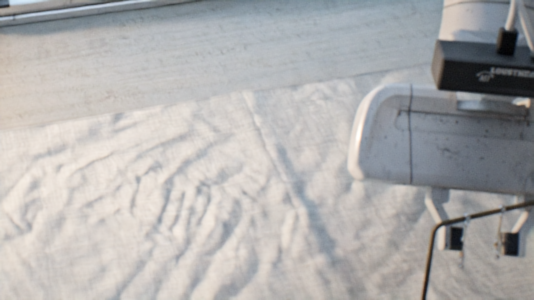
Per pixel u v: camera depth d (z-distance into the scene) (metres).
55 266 1.064
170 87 1.280
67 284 1.045
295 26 1.366
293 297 1.020
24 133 1.225
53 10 1.396
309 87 1.266
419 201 1.111
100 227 1.103
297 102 1.246
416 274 1.035
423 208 1.103
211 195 1.132
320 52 1.320
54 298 1.032
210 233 1.089
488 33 0.871
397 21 1.364
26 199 1.140
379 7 1.390
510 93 0.812
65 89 1.286
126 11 1.409
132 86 1.285
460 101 0.913
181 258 1.065
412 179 0.905
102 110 1.252
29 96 1.279
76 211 1.123
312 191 1.130
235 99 1.252
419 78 1.270
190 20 1.387
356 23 1.365
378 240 1.072
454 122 0.915
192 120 1.229
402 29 1.350
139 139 1.208
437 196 0.908
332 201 1.117
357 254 1.058
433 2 1.393
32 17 1.393
